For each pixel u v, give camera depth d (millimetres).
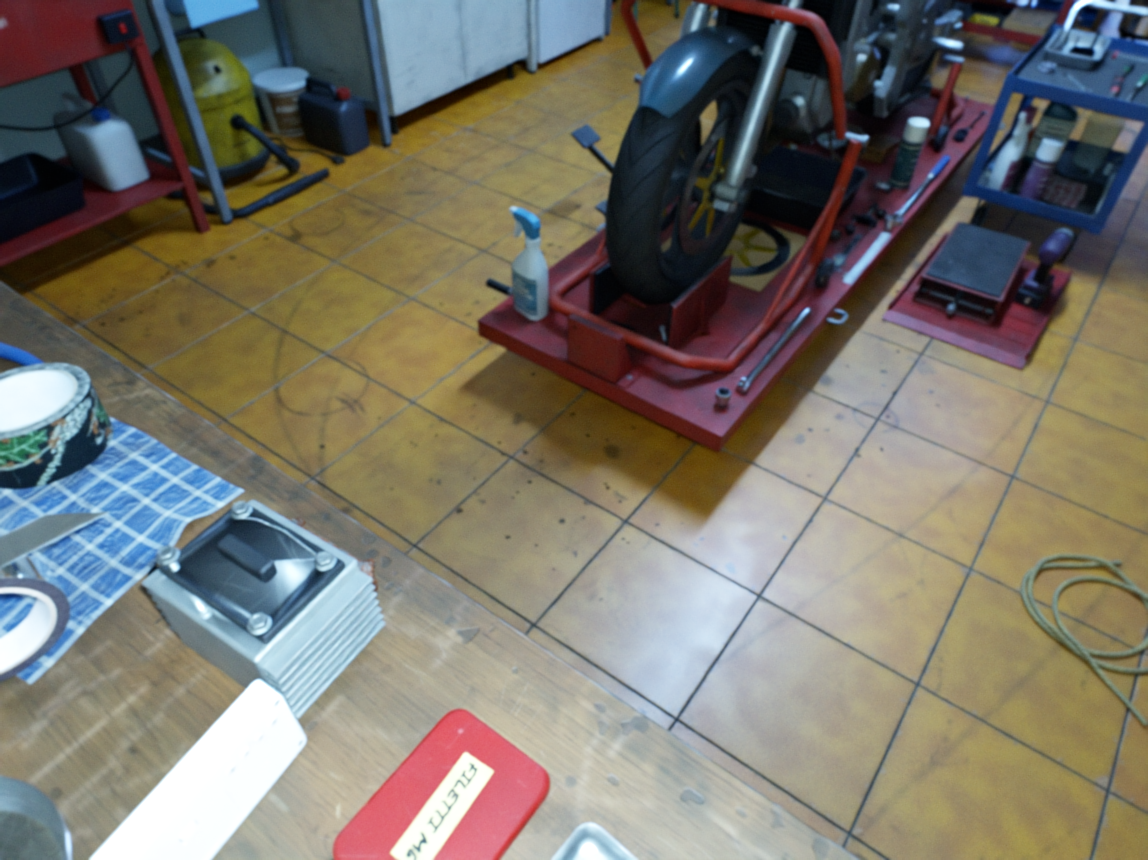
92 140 2386
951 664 1558
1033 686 1526
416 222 2751
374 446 1973
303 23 3134
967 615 1638
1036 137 2687
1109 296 2462
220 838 470
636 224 1666
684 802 494
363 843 466
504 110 3426
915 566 1725
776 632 1606
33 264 2542
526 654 566
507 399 2101
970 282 2316
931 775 1403
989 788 1388
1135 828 1342
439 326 2325
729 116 1745
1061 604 1659
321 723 528
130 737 520
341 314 2364
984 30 3683
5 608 588
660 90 1570
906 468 1933
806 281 2075
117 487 674
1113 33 4192
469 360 2215
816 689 1518
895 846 1319
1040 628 1617
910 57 2296
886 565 1727
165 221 2739
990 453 1972
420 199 2864
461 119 3356
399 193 2894
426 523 1800
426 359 2217
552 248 2635
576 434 2009
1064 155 2788
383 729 526
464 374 2172
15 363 791
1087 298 2453
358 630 548
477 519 1809
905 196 2495
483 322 2009
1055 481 1907
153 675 552
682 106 1577
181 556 526
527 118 3369
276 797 494
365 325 2326
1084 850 1317
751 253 2243
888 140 2724
